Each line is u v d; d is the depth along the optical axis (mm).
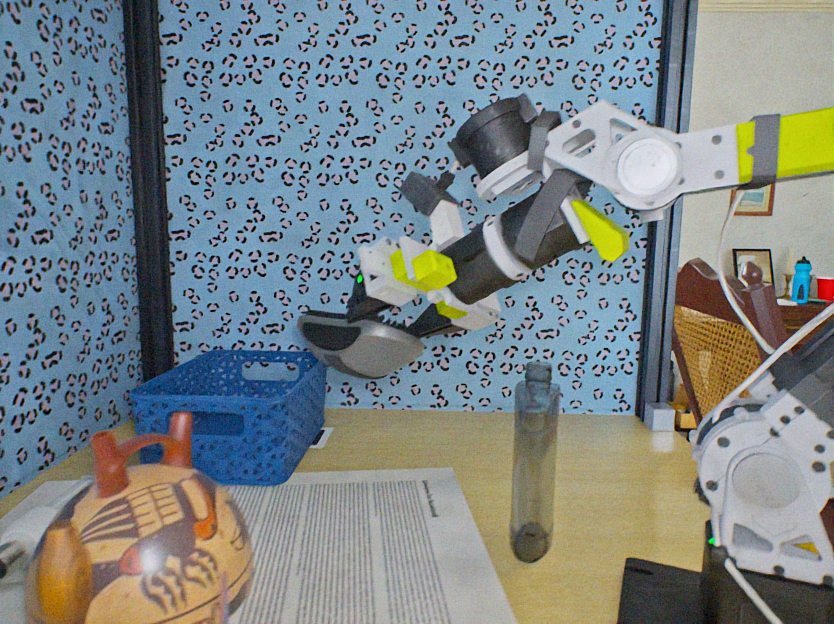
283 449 719
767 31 2913
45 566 301
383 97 955
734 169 399
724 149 399
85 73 819
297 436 774
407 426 943
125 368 940
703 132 403
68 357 793
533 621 477
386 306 516
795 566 409
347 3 936
